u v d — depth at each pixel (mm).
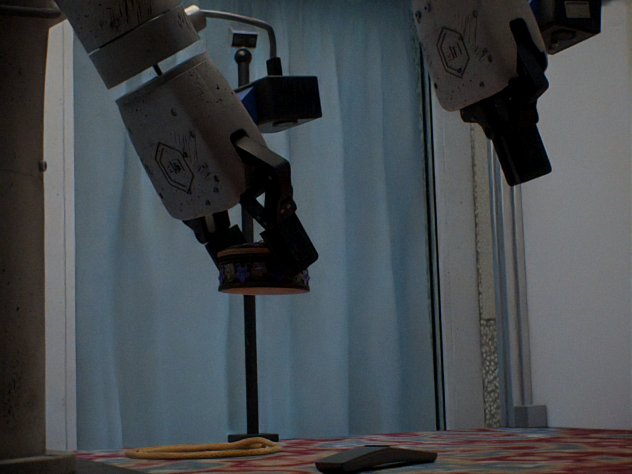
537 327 1943
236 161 804
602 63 1798
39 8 603
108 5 786
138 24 790
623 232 1746
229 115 806
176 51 801
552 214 1910
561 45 945
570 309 1861
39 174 618
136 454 1430
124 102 814
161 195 874
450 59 900
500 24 855
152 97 807
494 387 2212
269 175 796
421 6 915
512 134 897
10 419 578
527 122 893
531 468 1101
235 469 1211
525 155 892
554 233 1904
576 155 1854
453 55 897
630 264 1730
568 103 1876
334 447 1541
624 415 1737
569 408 1859
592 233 1814
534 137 897
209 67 808
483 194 2250
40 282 611
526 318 1966
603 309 1786
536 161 895
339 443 1632
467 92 896
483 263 2245
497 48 853
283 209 815
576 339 1846
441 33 901
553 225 1907
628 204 1737
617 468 1069
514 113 886
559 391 1884
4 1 593
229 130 804
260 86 856
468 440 1600
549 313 1913
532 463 1160
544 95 1936
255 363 1747
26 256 598
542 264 1933
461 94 904
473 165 2292
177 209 863
